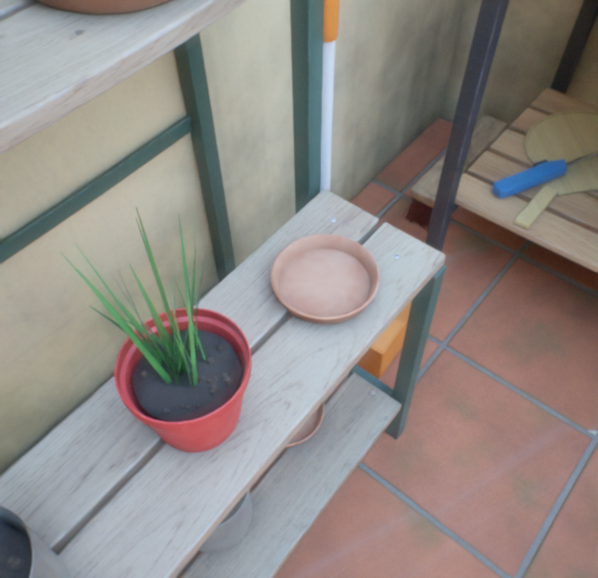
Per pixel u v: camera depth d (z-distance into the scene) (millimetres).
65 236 873
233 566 931
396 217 1519
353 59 1232
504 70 1540
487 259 1440
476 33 953
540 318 1346
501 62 1532
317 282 772
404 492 1132
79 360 1034
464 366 1278
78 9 536
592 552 1079
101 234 924
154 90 866
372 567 1062
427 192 1419
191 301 578
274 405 681
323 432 1047
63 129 784
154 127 900
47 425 1059
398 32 1320
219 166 1011
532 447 1180
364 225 833
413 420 1210
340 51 1181
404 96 1496
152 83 857
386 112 1463
